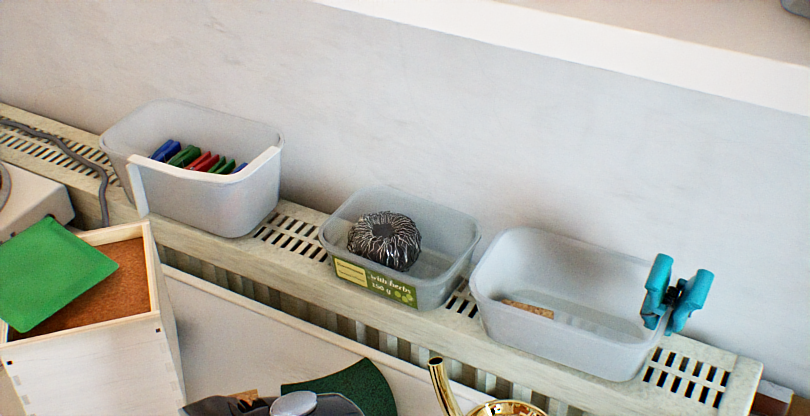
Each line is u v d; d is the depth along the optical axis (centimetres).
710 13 31.2
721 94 30.1
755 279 70.1
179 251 92.6
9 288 69.5
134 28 90.3
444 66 73.4
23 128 101.6
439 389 68.0
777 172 63.9
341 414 53.6
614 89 66.7
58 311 70.5
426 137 78.9
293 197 93.1
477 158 77.3
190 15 85.1
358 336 84.0
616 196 72.2
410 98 77.2
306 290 83.4
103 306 70.8
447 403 68.0
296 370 79.8
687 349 73.2
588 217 74.9
